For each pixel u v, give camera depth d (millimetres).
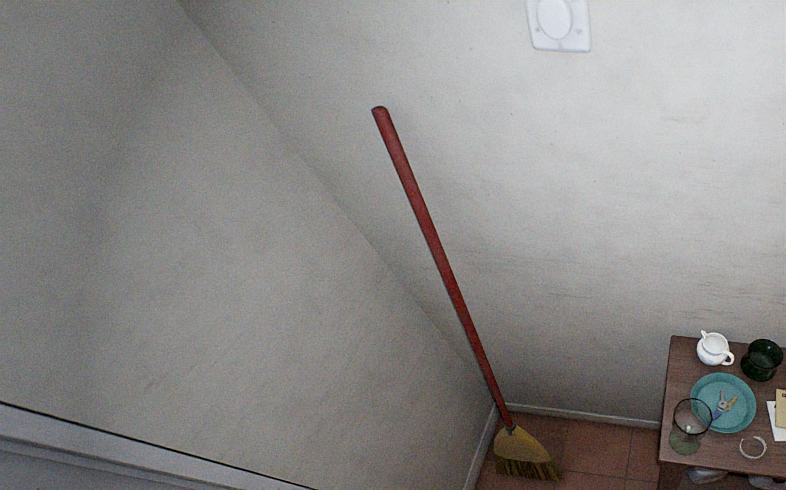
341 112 637
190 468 607
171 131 539
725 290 883
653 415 1610
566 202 731
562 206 741
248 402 681
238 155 623
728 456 862
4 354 422
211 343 615
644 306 976
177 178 551
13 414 433
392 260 956
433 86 581
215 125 588
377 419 1003
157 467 566
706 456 862
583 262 868
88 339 483
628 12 473
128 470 590
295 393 768
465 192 744
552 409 1687
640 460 1652
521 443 1368
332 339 839
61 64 439
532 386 1520
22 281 429
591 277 908
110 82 477
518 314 1088
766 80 515
